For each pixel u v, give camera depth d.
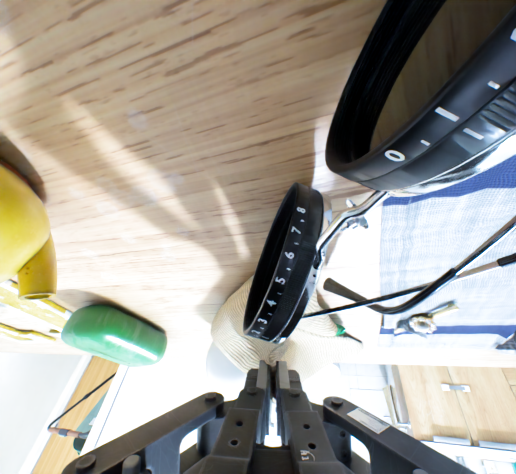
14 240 0.089
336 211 0.101
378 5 0.055
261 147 0.083
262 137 0.081
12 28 0.066
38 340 0.306
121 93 0.075
